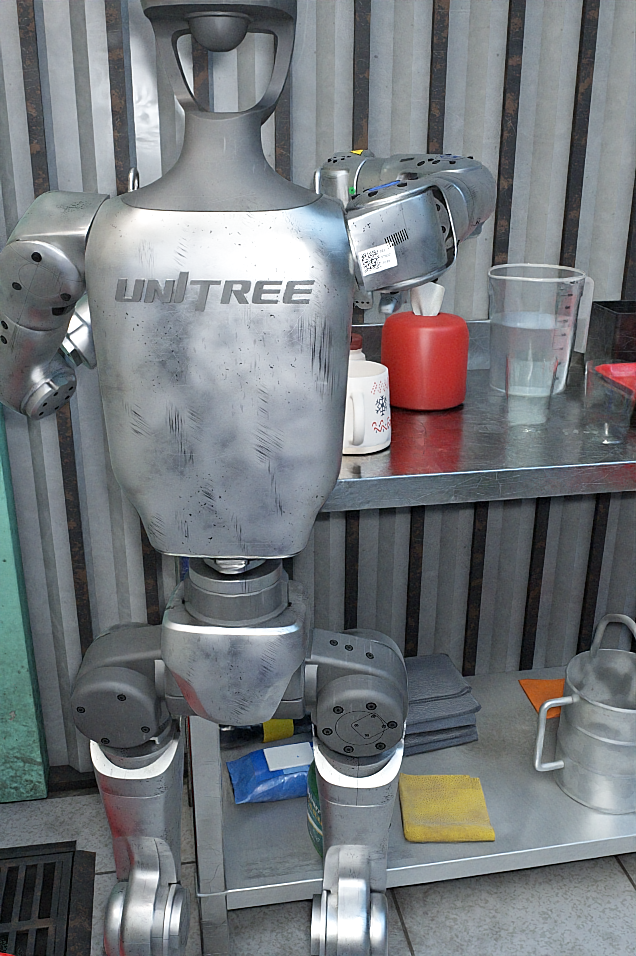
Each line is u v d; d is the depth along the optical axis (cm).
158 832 96.2
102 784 93.5
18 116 130.5
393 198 69.2
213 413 71.2
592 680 148.1
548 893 148.7
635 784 136.1
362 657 85.7
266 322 68.1
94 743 94.4
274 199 66.5
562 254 151.6
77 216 70.1
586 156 150.0
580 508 171.3
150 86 134.8
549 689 167.3
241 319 68.0
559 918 143.9
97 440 153.0
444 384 126.4
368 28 133.2
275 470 73.1
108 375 71.2
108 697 84.6
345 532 164.3
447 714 149.3
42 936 140.0
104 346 70.4
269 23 68.3
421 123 140.8
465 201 77.3
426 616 177.2
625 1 140.8
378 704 83.4
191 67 132.3
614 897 147.7
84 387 149.4
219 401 70.8
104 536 159.4
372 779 91.8
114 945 96.6
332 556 165.6
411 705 151.7
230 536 75.9
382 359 129.7
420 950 138.3
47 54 130.8
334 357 70.0
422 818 135.4
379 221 68.9
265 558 76.9
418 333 123.9
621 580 180.2
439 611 176.6
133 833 96.0
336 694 83.7
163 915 97.1
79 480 153.9
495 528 172.8
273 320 68.0
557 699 136.8
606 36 143.5
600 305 143.6
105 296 68.6
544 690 167.1
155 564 158.5
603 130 148.8
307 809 132.7
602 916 144.2
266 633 80.2
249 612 80.6
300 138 141.2
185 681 81.8
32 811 165.9
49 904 145.8
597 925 142.5
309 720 153.3
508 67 138.7
